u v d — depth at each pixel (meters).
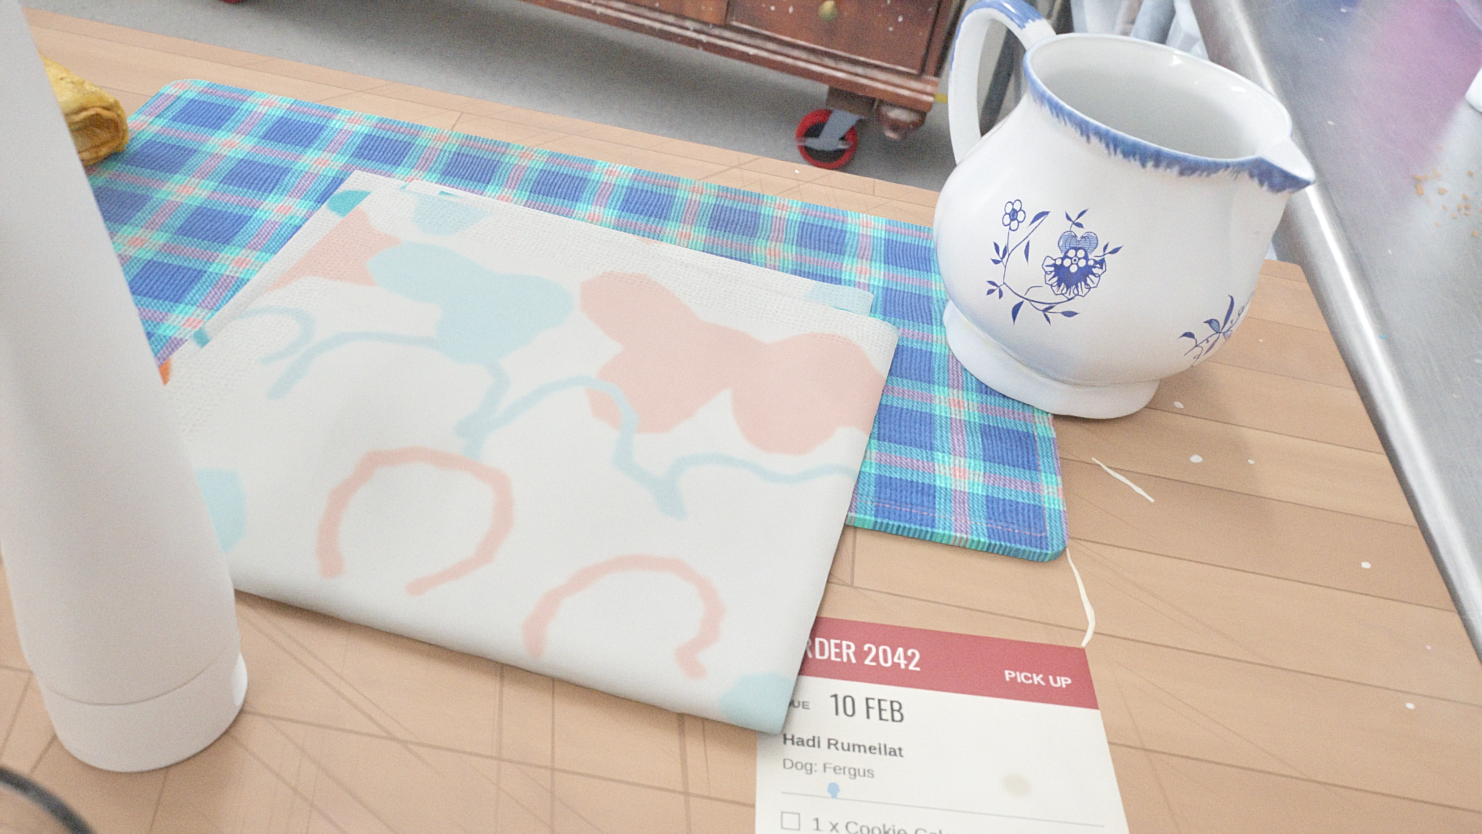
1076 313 0.355
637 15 2.193
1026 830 0.280
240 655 0.276
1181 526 0.371
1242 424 0.417
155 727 0.245
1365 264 0.554
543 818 0.262
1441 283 0.552
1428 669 0.342
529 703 0.283
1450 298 0.543
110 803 0.248
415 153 0.450
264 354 0.346
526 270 0.399
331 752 0.265
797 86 2.673
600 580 0.309
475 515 0.318
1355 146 0.656
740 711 0.280
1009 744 0.298
